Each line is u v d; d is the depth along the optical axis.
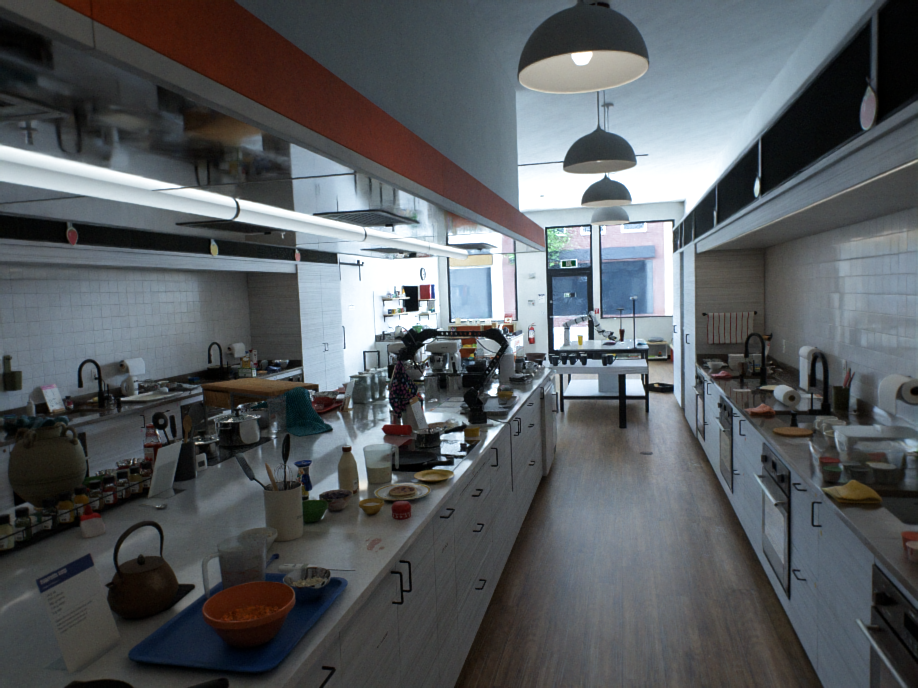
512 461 4.274
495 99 5.191
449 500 2.725
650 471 6.189
